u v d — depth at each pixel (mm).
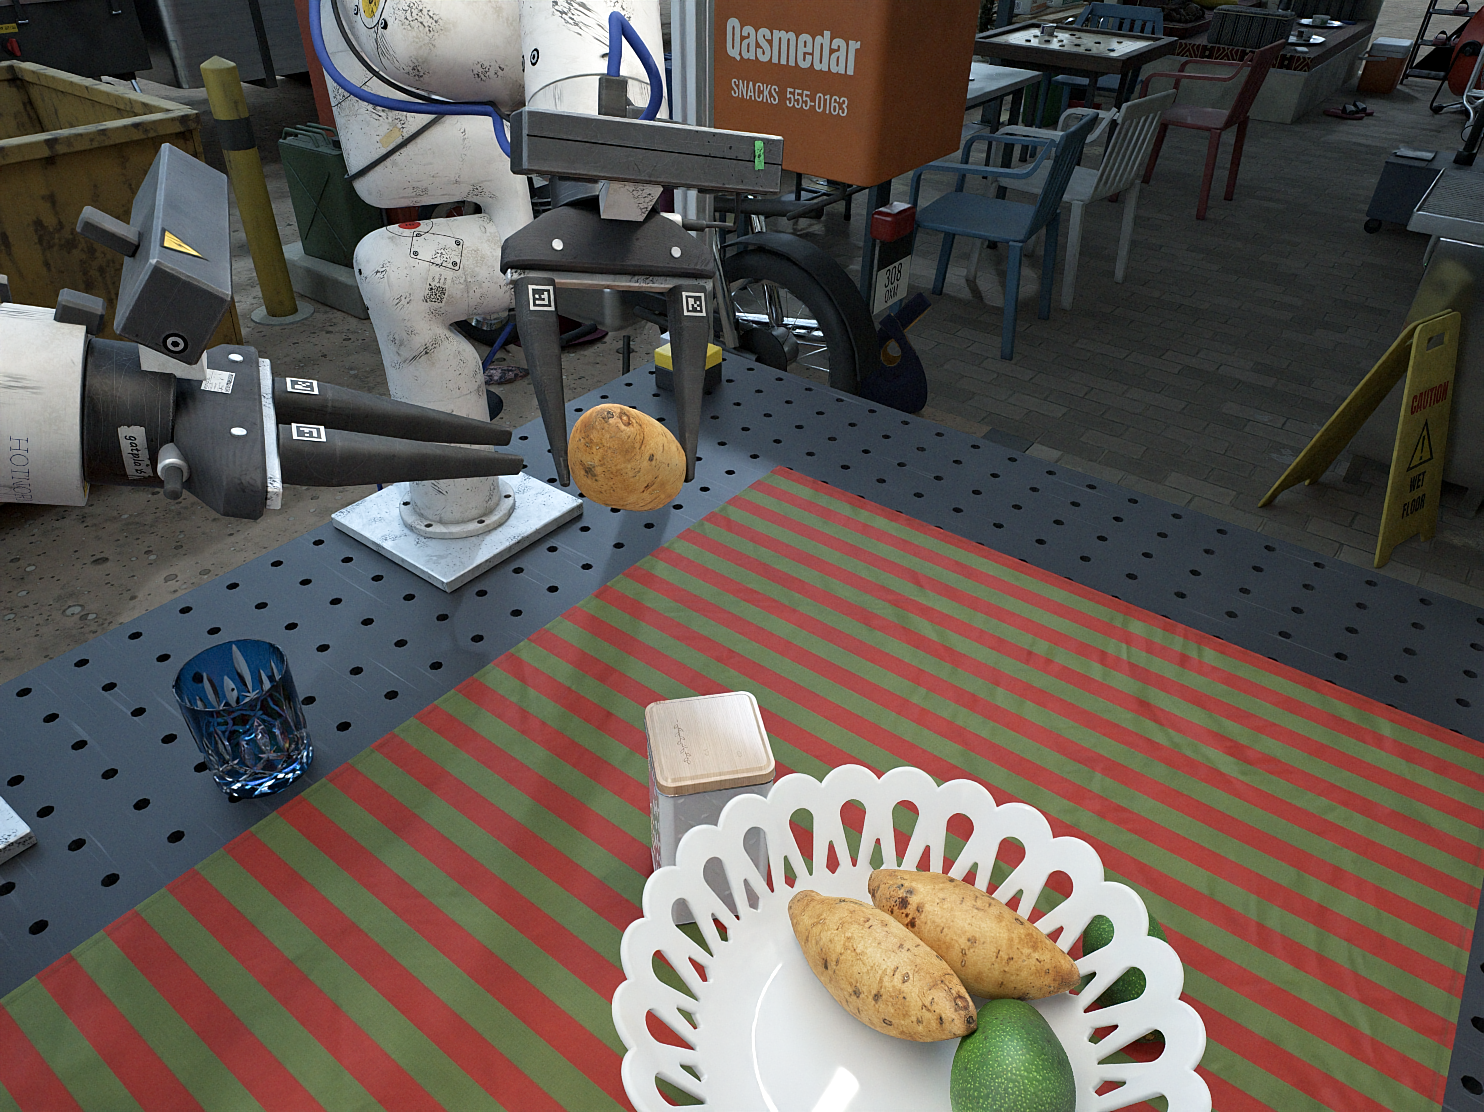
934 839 579
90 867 747
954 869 574
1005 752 858
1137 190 4126
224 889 733
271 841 768
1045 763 849
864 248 3736
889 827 583
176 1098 612
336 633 968
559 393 508
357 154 883
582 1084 624
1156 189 5527
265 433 414
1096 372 3606
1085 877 537
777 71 2222
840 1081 494
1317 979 692
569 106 497
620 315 3075
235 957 689
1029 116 5796
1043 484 1218
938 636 981
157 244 325
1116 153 3799
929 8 2142
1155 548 1112
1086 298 4188
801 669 938
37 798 798
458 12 527
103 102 2692
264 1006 661
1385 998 681
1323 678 944
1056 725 885
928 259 4537
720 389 1408
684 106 1310
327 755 841
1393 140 6567
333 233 3821
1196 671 947
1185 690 925
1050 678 935
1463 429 2746
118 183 2440
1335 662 962
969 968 505
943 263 4095
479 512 1085
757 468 1235
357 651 947
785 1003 526
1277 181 5708
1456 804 821
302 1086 620
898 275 2569
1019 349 3755
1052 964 505
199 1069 627
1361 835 793
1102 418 3319
